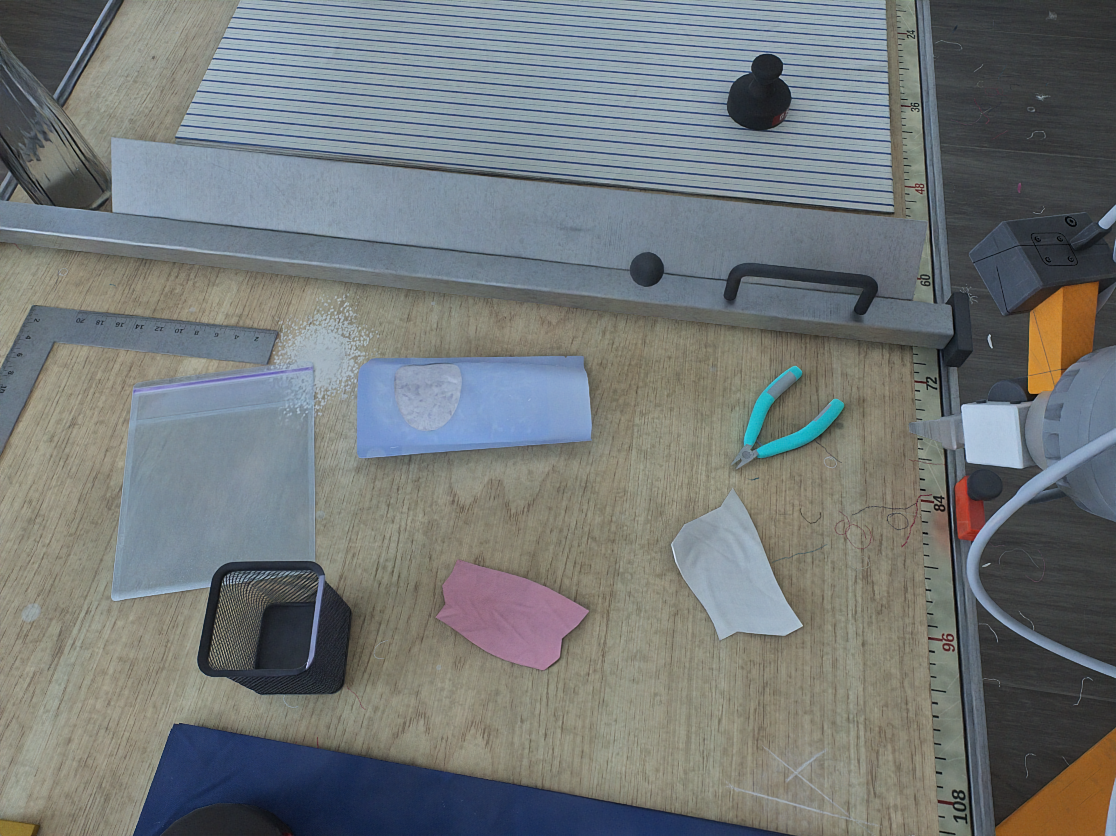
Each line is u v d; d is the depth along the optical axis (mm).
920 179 902
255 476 754
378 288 847
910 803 626
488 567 712
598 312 830
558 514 733
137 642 688
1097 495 442
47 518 738
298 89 969
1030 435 496
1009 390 519
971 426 531
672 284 798
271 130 940
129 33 1024
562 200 804
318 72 981
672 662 674
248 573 618
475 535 726
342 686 664
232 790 629
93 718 661
